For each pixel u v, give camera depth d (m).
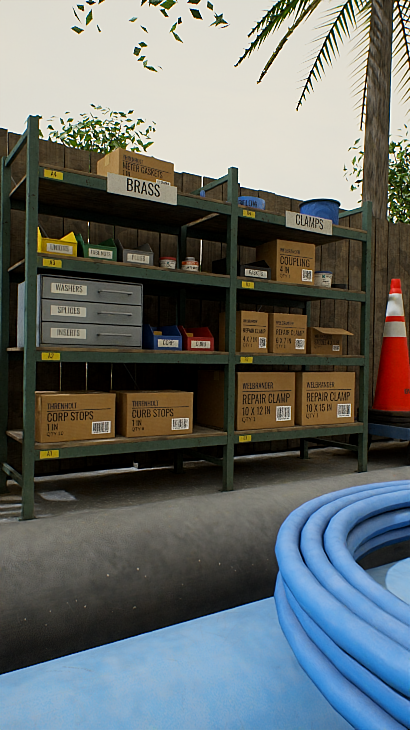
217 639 0.546
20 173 2.712
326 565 0.538
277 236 3.252
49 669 0.493
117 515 0.977
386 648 0.388
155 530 0.959
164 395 2.486
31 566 0.823
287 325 2.864
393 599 0.464
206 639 0.545
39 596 0.802
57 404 2.234
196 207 2.515
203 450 3.324
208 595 0.945
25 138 2.207
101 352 2.273
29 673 0.488
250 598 0.996
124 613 0.859
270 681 0.507
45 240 2.177
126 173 2.380
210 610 0.949
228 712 0.470
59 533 0.893
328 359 2.990
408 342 4.373
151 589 0.890
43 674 0.483
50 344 2.184
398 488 0.885
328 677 0.444
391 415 3.377
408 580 0.703
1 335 2.537
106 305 2.309
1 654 0.758
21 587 0.797
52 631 0.797
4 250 2.539
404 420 3.361
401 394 3.472
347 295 3.063
